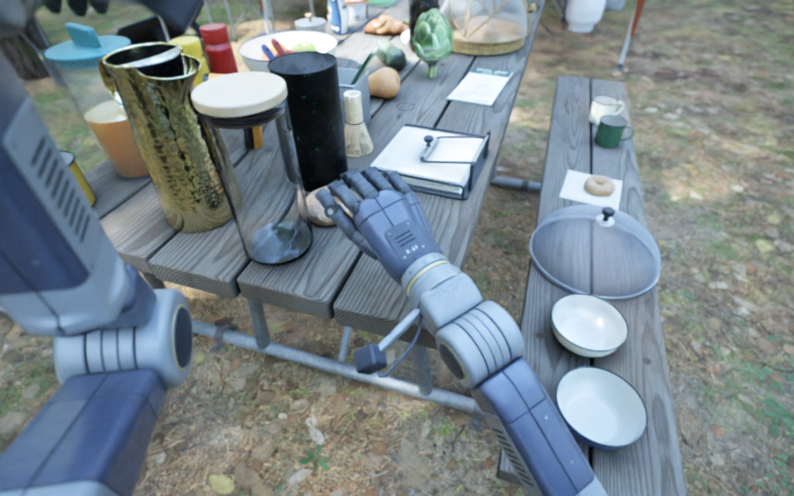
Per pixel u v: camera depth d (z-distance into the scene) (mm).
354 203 483
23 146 205
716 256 1696
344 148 715
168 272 617
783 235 1779
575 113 1665
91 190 719
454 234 646
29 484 240
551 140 1507
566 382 773
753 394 1255
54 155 233
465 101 998
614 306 869
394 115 955
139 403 316
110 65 510
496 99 1010
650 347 861
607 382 771
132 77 516
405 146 796
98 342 345
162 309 364
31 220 217
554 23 4184
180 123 565
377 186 499
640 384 801
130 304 312
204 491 1090
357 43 1350
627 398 748
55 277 248
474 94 1020
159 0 199
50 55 644
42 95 3082
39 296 256
